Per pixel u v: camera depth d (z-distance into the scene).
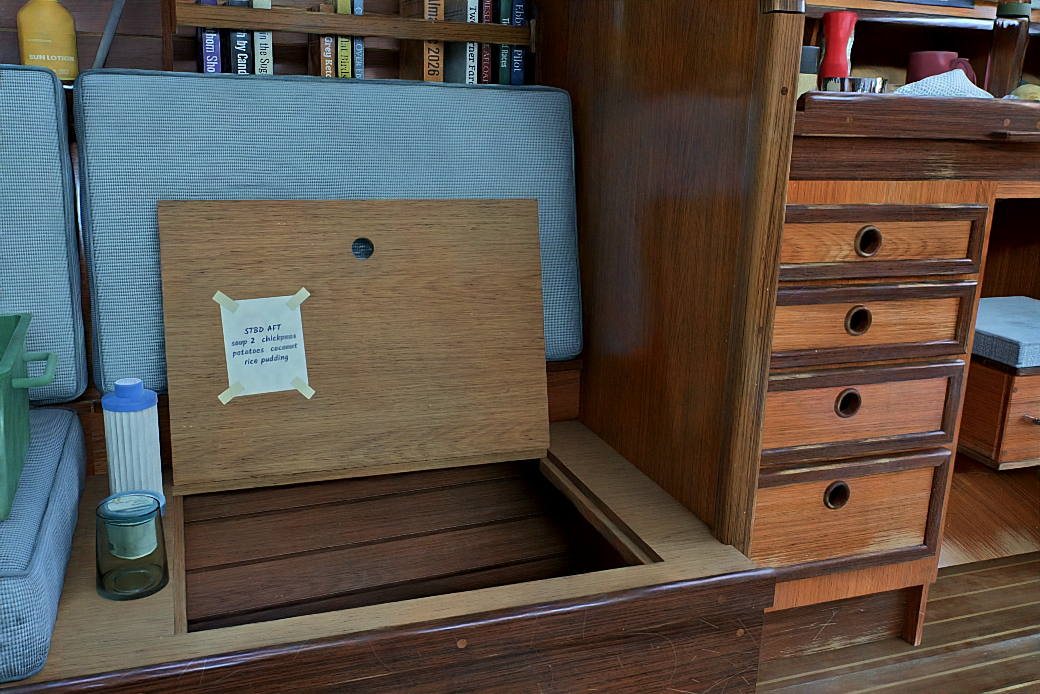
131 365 1.274
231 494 1.496
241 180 1.322
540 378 1.445
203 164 1.300
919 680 1.452
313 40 1.563
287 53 1.656
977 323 1.639
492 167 1.467
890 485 1.407
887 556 1.431
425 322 1.383
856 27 1.923
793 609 1.471
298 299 1.321
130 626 0.947
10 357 0.906
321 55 1.517
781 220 1.076
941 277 1.359
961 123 1.280
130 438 1.135
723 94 1.132
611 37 1.408
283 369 1.315
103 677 0.846
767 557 1.359
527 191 1.492
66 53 1.428
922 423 1.398
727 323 1.152
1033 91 1.429
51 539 0.933
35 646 0.848
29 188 1.220
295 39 1.659
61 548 0.968
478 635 0.962
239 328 1.295
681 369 1.264
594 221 1.501
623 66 1.376
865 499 1.396
